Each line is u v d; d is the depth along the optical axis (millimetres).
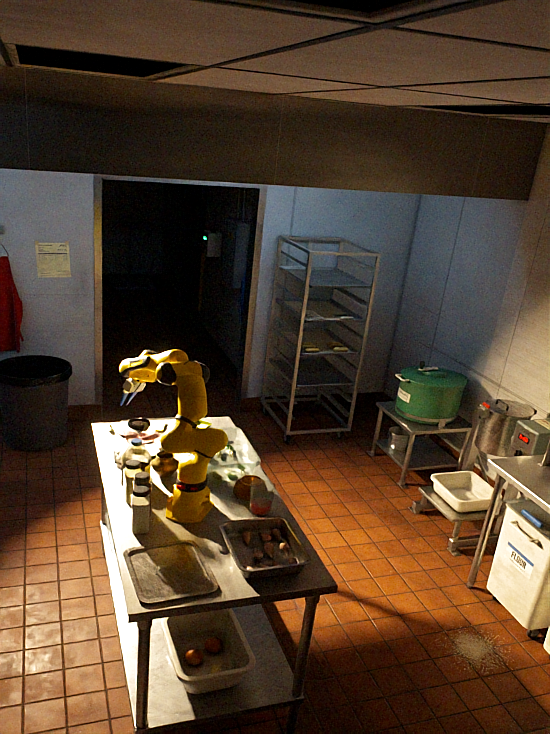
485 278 4667
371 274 5579
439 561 3941
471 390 4871
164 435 2621
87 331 5058
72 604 3336
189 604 2207
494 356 4608
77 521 4018
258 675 2721
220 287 7010
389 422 5825
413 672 3097
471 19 989
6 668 2921
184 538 2555
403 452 4975
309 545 2580
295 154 3664
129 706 2786
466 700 2967
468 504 4018
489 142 3982
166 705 2543
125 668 2697
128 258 10007
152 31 1442
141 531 2552
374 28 1129
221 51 1707
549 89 1937
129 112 3325
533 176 4171
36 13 1325
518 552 3324
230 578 2352
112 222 9715
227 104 3447
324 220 5249
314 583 2365
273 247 5217
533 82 1779
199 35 1440
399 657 3180
